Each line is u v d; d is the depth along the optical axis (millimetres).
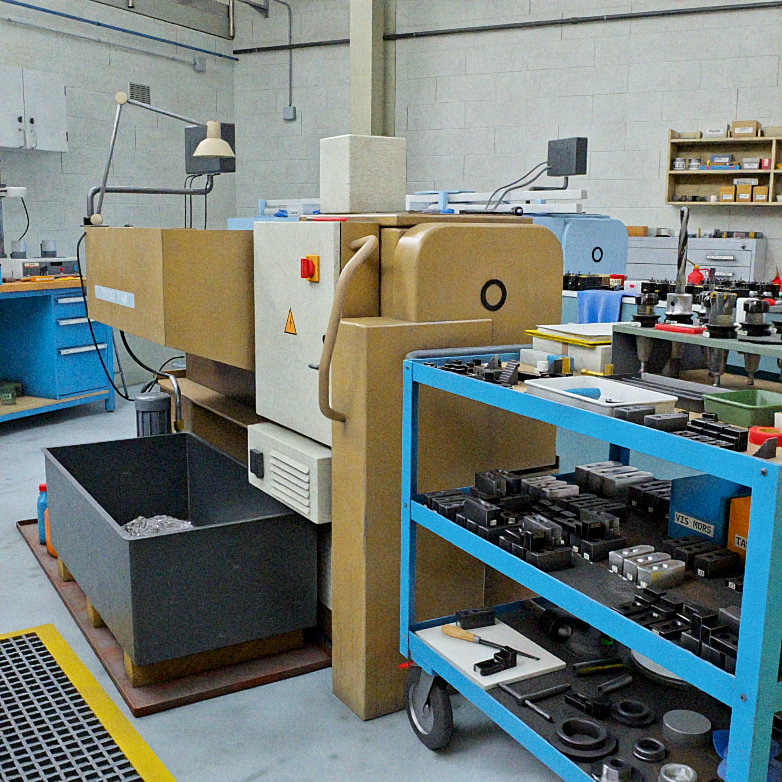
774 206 6131
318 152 7701
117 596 2500
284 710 2392
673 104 6331
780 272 6178
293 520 2576
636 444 1429
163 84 7211
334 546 2387
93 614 2846
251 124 7969
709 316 1774
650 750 1721
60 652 2672
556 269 2437
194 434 3502
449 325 2280
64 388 5772
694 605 1498
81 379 5893
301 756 2183
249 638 2562
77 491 2828
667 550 1801
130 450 3429
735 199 6084
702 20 6157
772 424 1504
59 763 2110
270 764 2148
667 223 6475
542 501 2066
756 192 5974
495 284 2339
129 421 5884
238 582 2516
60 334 5703
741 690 1266
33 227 6222
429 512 2043
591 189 6688
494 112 6938
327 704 2425
